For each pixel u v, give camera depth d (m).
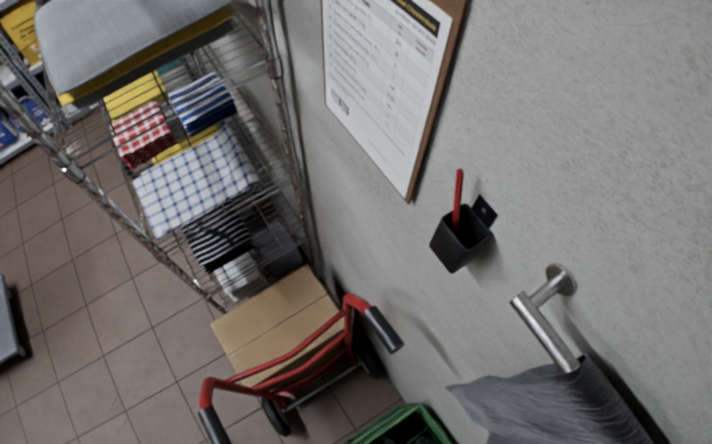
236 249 1.327
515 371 0.541
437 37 0.327
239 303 1.873
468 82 0.336
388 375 1.695
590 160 0.259
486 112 0.336
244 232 1.343
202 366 1.733
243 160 1.049
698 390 0.244
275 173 1.551
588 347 0.359
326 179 0.928
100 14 0.665
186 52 0.693
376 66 0.443
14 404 1.595
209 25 0.688
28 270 1.929
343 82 0.542
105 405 1.629
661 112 0.192
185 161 1.073
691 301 0.225
